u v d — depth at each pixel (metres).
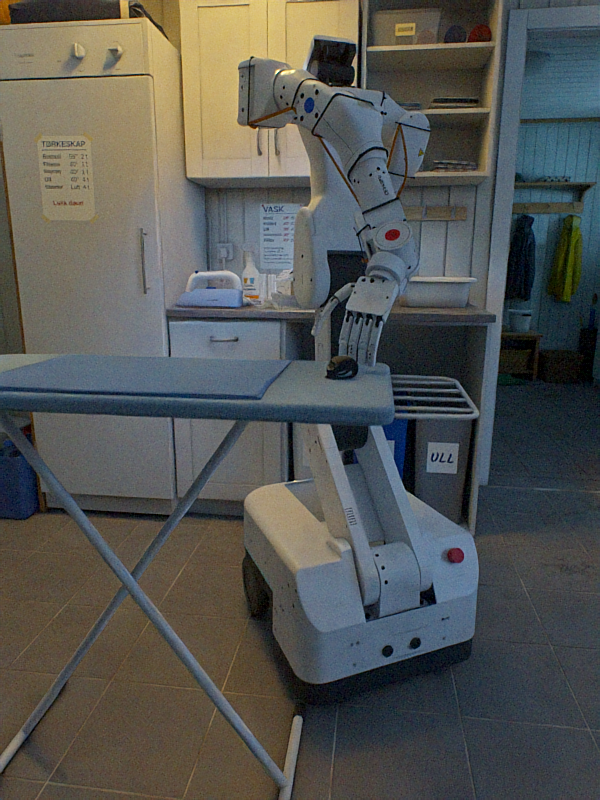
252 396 0.825
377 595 1.342
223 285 2.728
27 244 2.163
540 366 5.398
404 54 2.203
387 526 1.517
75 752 1.256
